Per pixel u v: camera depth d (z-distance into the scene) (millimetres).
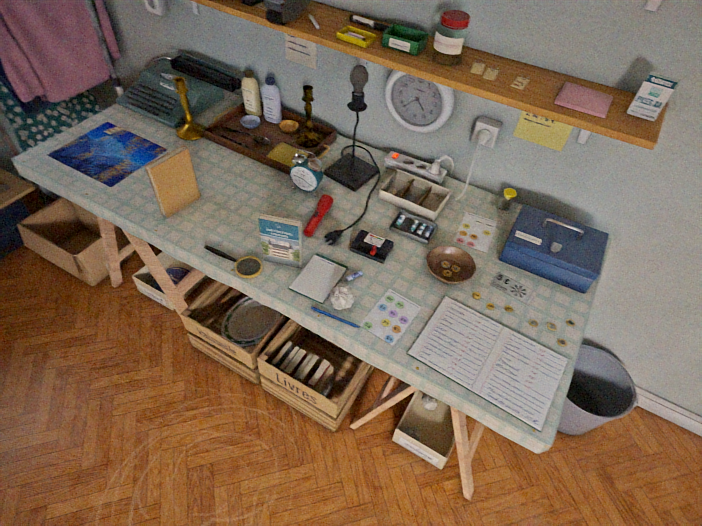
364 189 1558
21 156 1568
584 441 1800
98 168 1547
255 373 1811
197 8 1751
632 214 1410
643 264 1499
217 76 1763
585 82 1228
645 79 1174
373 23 1364
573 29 1182
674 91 1161
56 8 1825
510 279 1332
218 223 1416
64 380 1849
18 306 2060
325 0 1470
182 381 1868
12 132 2407
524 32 1241
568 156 1393
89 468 1644
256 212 1457
